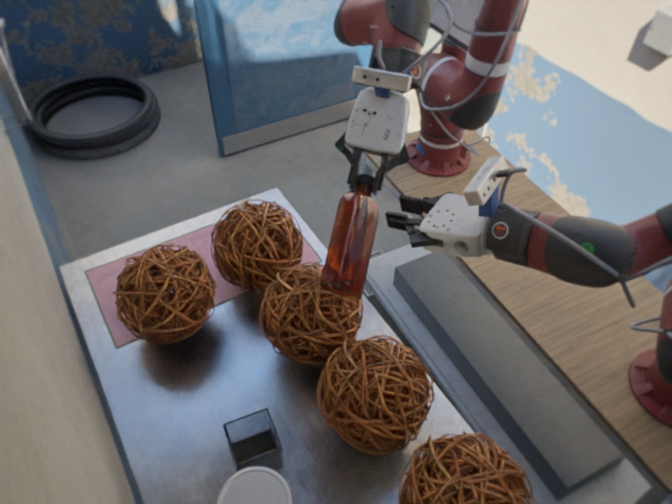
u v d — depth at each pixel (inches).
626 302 56.60
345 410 35.18
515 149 91.04
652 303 56.55
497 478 31.23
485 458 31.41
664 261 31.66
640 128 70.57
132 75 136.58
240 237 44.56
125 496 33.88
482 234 32.84
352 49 114.71
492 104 55.65
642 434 47.08
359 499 37.34
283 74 110.56
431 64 59.08
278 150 118.79
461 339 74.81
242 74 106.18
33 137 120.87
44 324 30.90
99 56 129.77
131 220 103.88
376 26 38.75
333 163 116.03
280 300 40.39
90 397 37.49
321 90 117.56
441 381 75.68
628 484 66.03
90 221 103.57
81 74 130.23
